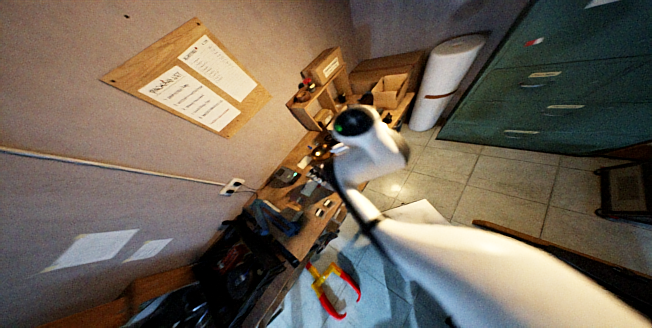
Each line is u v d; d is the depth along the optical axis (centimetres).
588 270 60.9
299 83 105.0
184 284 86.9
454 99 145.3
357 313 112.7
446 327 93.0
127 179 60.5
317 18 93.0
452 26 96.4
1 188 41.9
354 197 21.0
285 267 81.2
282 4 74.8
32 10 35.3
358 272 126.2
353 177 24.0
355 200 20.5
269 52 80.3
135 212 67.3
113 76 47.0
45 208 48.9
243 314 72.1
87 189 53.8
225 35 63.6
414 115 156.1
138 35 47.6
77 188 52.0
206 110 69.6
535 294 8.4
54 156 45.1
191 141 71.4
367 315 110.0
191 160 75.0
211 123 73.6
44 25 37.0
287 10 77.8
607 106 75.5
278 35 79.9
